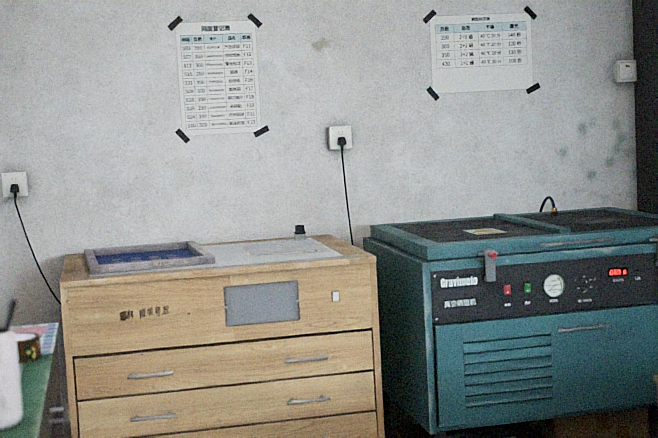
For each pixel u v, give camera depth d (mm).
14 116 4009
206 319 3465
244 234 4220
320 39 4218
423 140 4337
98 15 4040
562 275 3590
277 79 4197
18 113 4011
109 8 4046
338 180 4279
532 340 3570
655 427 4100
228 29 4141
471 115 4369
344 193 4289
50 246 4074
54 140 4045
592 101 4471
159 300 3429
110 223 4112
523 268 3560
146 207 4135
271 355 3516
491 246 3541
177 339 3451
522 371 3572
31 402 2239
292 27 4192
